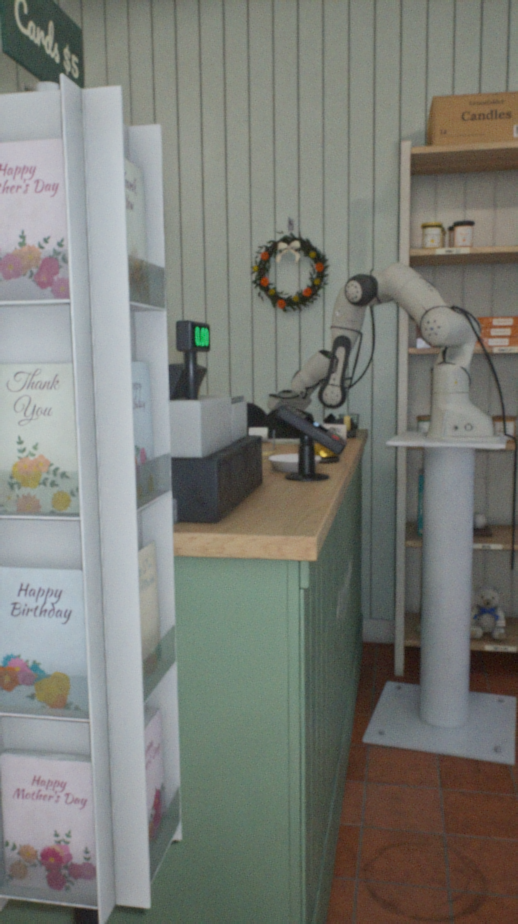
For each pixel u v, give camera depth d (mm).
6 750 913
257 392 3160
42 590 861
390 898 1685
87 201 814
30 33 823
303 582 1180
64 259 802
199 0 2991
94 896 898
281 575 1184
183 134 3072
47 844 904
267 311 3107
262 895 1266
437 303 2294
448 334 2230
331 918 1627
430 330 2241
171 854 1286
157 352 960
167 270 3159
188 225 3118
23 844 910
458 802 2046
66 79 765
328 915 1636
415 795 2083
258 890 1266
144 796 900
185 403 1247
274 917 1268
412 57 2879
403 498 2767
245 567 1193
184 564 1211
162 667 991
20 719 912
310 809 1307
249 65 2990
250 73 2992
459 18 2831
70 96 774
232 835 1261
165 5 3016
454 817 1980
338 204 2999
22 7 806
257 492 1537
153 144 925
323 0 2909
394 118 2919
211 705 1236
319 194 3008
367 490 3133
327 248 3030
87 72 3107
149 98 3076
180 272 3151
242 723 1230
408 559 3127
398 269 2390
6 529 881
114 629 877
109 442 847
